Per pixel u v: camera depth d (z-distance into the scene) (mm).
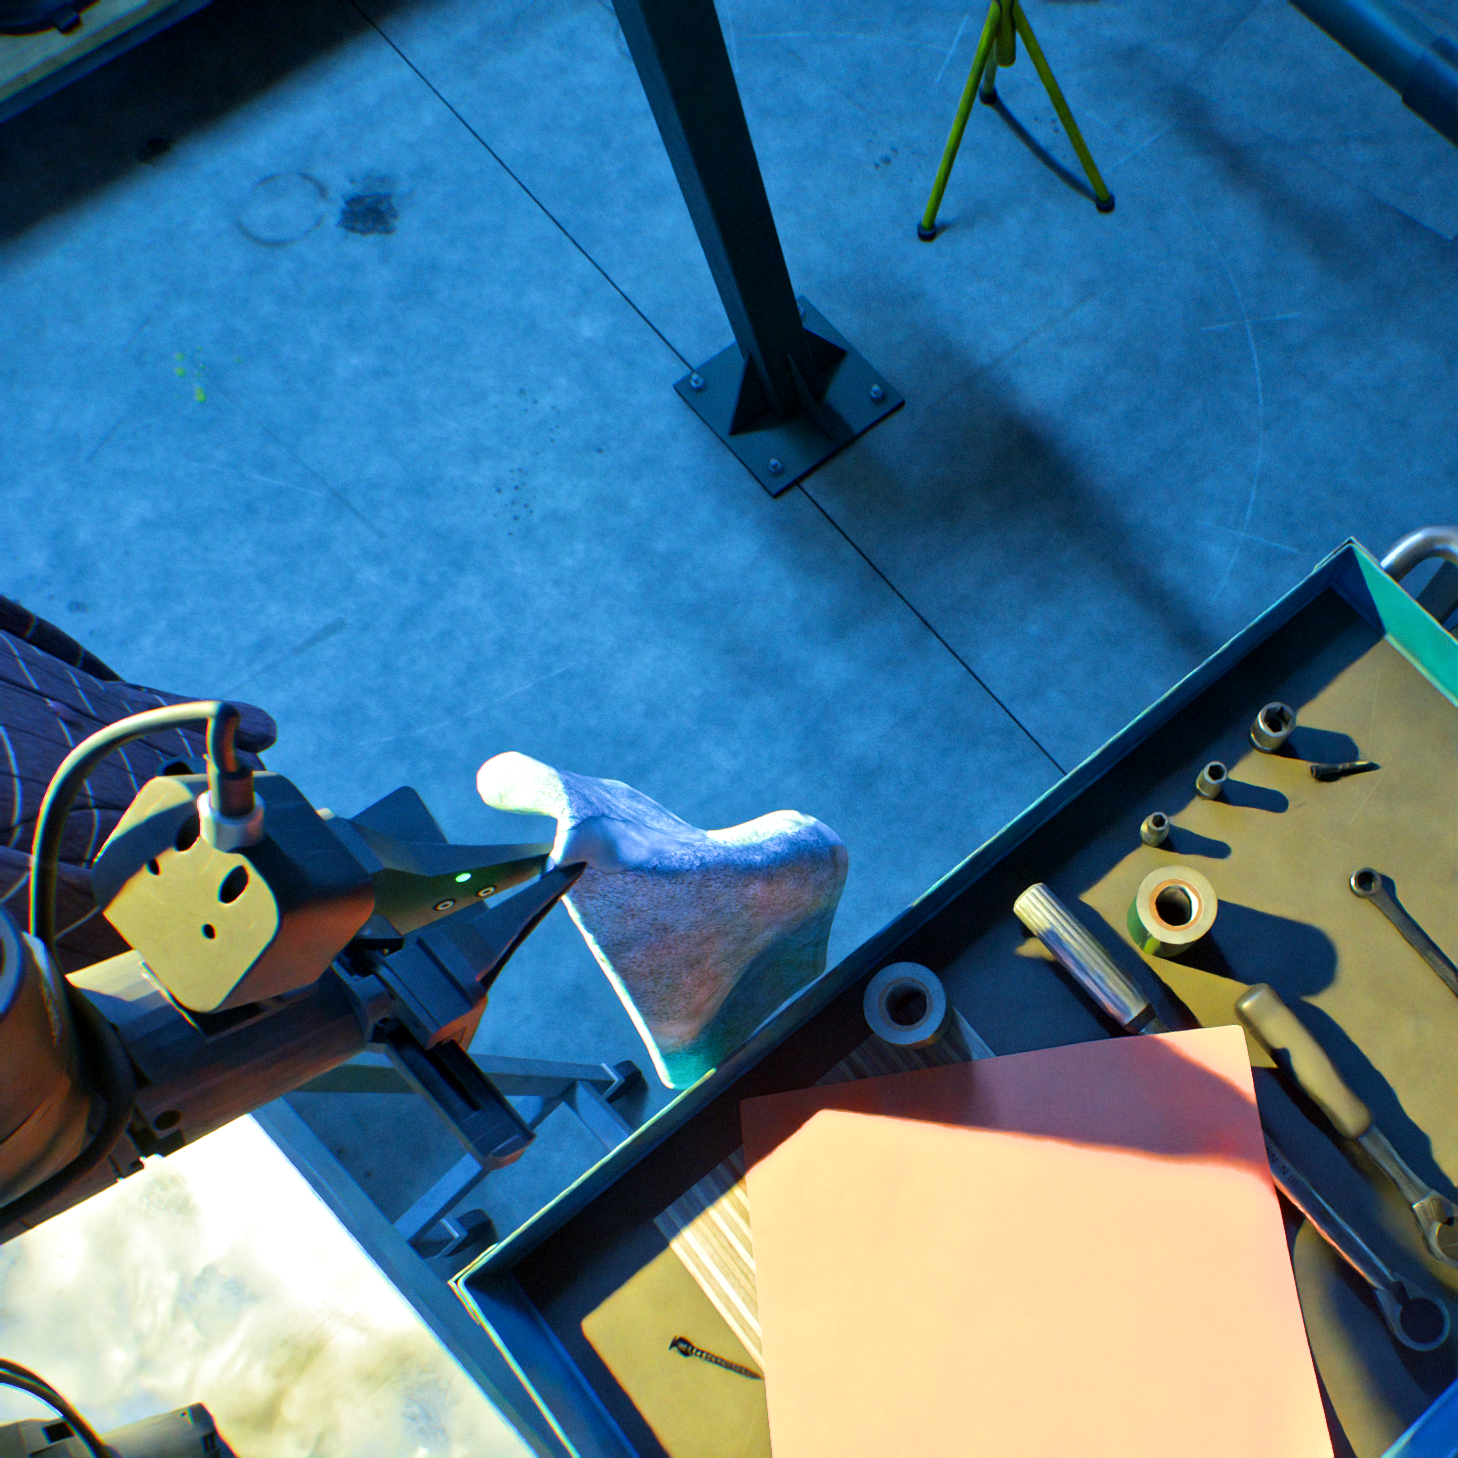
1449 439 1588
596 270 1670
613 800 425
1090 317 1645
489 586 1534
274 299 1659
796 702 1488
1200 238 1681
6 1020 181
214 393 1617
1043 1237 534
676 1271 533
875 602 1525
